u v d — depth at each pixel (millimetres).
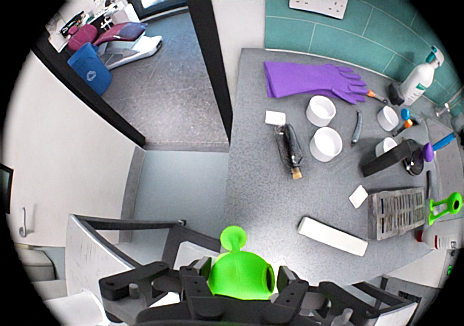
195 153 1347
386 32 223
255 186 310
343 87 345
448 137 164
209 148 1349
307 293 82
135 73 1791
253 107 361
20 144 237
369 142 317
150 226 713
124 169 1114
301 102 357
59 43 1468
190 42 1870
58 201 503
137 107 1575
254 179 314
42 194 391
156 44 1824
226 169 1288
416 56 224
